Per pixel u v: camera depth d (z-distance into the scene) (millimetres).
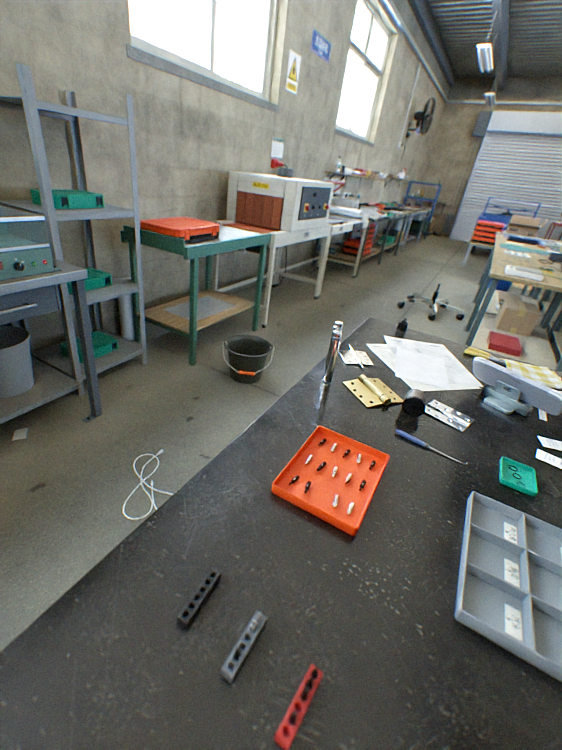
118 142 2284
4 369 1633
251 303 3064
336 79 4357
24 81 1378
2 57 1677
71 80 1945
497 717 383
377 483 626
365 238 5018
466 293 5190
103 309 2620
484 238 6810
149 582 460
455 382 1025
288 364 2713
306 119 4086
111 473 1627
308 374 973
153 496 1545
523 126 9024
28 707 349
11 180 1863
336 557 518
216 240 2454
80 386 1895
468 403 934
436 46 7013
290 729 346
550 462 752
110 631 409
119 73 2146
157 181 2640
